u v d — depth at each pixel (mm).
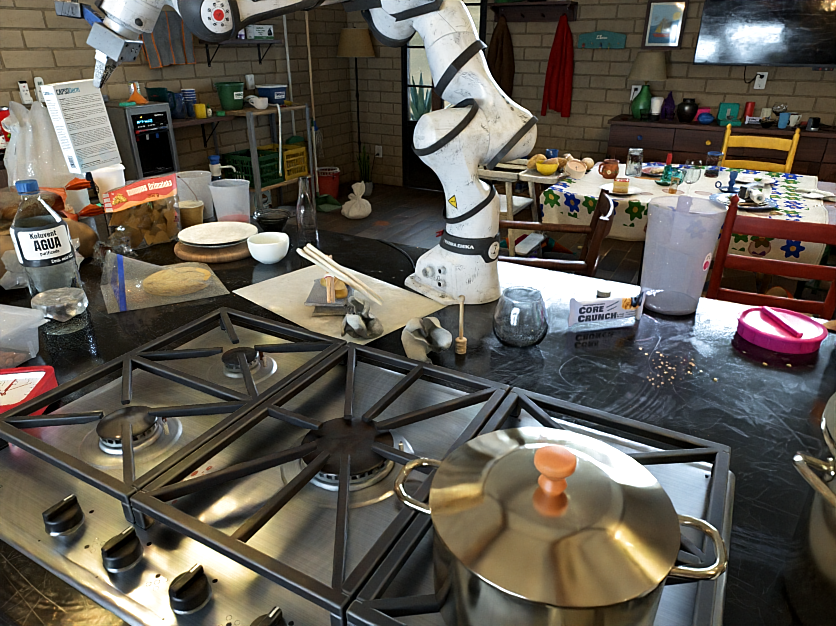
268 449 791
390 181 6268
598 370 990
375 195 5886
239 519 676
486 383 862
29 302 1238
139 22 987
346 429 781
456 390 921
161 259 1481
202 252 1473
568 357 1030
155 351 947
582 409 801
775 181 3023
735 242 2448
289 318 1170
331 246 1577
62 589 595
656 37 4586
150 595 584
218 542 589
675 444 749
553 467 463
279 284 1331
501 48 5094
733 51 4324
